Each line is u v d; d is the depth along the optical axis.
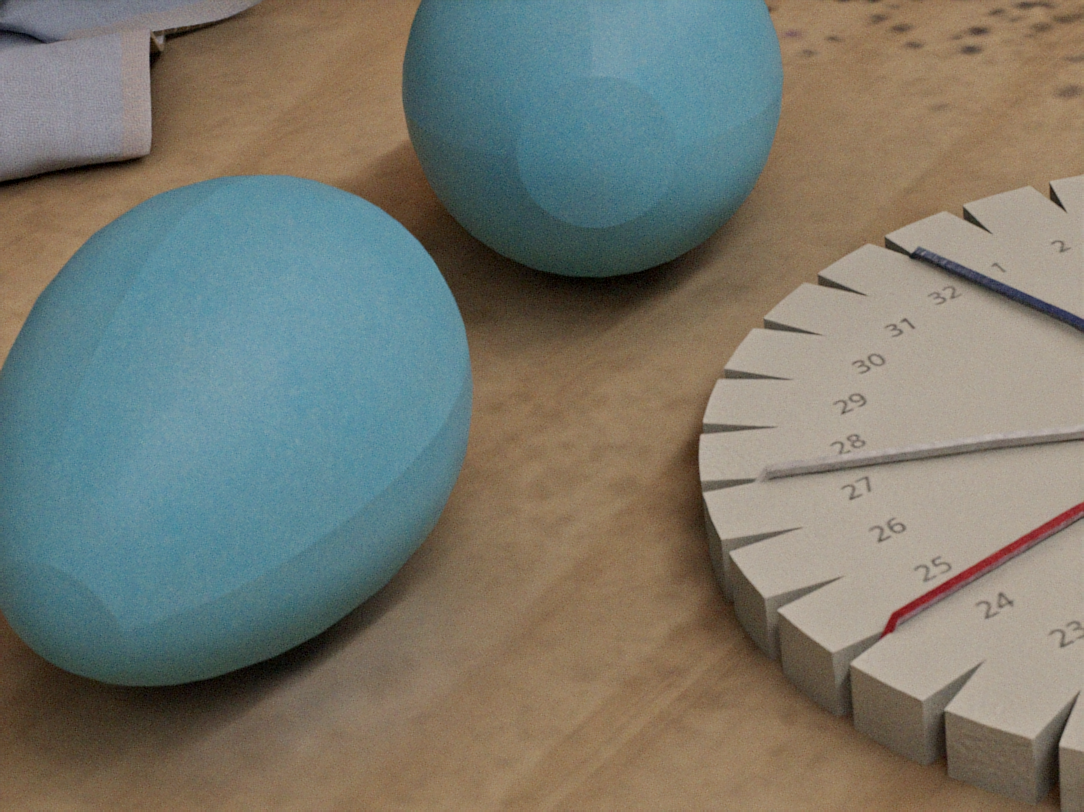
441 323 0.376
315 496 0.357
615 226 0.434
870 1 0.544
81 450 0.351
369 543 0.366
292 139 0.522
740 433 0.404
